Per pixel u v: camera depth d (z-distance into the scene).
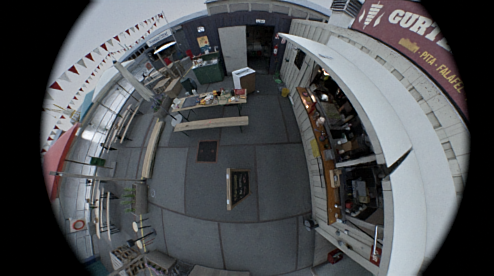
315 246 1.210
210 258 1.068
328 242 1.202
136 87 0.923
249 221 1.596
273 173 2.052
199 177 1.943
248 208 1.723
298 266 0.973
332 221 0.853
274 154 2.234
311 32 1.072
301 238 1.367
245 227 1.531
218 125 1.989
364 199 1.269
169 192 1.692
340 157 1.252
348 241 0.525
